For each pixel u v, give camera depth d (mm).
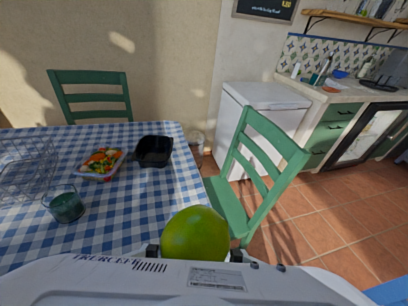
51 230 479
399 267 1237
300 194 1685
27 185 583
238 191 1631
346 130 1590
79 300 78
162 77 1397
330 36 1605
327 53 1698
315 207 1579
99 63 1215
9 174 606
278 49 1536
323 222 1463
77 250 448
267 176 1836
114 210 546
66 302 76
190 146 1559
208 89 1581
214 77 1526
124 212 544
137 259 112
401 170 2189
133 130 912
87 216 521
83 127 874
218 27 1294
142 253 144
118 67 1264
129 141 834
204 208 167
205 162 1906
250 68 1572
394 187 1916
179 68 1392
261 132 775
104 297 81
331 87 1351
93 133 854
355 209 1611
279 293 90
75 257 109
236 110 1311
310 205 1592
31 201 536
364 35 1706
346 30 1614
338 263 1213
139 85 1384
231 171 1570
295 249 1259
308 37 1531
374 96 1350
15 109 1240
